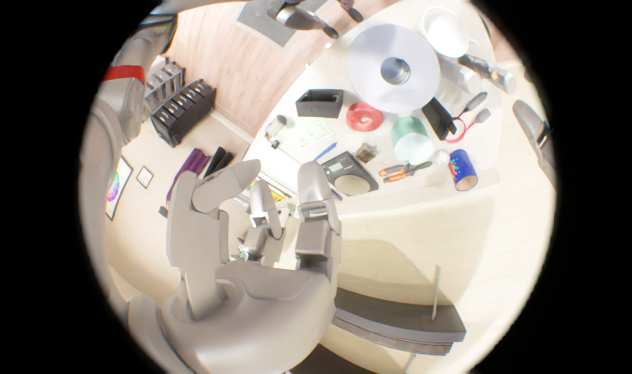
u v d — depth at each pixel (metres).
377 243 0.487
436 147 0.279
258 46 0.684
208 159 1.292
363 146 0.367
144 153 0.668
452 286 0.183
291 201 0.967
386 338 0.115
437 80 0.103
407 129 0.232
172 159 0.982
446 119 0.131
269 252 0.099
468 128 0.174
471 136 0.188
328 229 0.086
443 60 0.098
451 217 0.302
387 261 0.411
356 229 0.606
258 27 0.512
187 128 1.032
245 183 0.066
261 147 0.505
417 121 0.232
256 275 0.059
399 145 0.252
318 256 0.076
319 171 0.097
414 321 0.127
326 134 0.384
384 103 0.176
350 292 0.406
